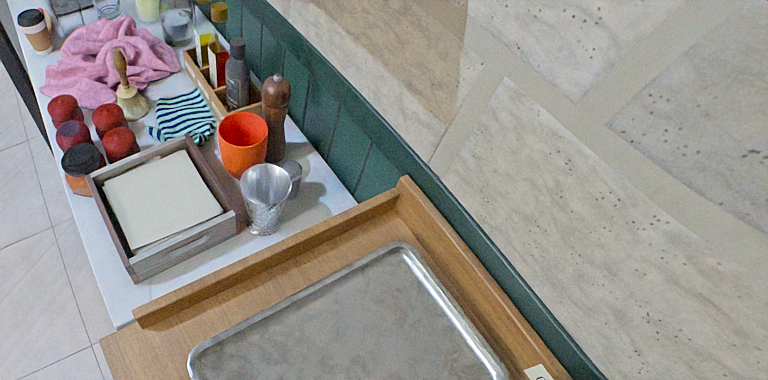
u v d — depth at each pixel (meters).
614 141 0.342
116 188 0.731
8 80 2.253
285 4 0.744
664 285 0.351
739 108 0.272
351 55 0.635
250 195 0.732
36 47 0.966
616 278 0.388
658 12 0.285
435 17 0.463
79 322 1.563
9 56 1.353
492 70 0.426
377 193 0.739
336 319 0.547
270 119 0.739
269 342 0.529
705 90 0.280
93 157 0.736
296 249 0.598
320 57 0.702
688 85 0.286
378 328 0.543
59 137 0.755
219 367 0.510
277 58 0.860
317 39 0.698
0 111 2.122
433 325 0.547
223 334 0.516
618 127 0.334
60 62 0.940
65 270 1.671
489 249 0.530
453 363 0.522
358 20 0.583
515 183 0.459
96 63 0.914
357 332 0.539
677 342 0.361
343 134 0.760
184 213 0.711
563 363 0.481
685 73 0.285
